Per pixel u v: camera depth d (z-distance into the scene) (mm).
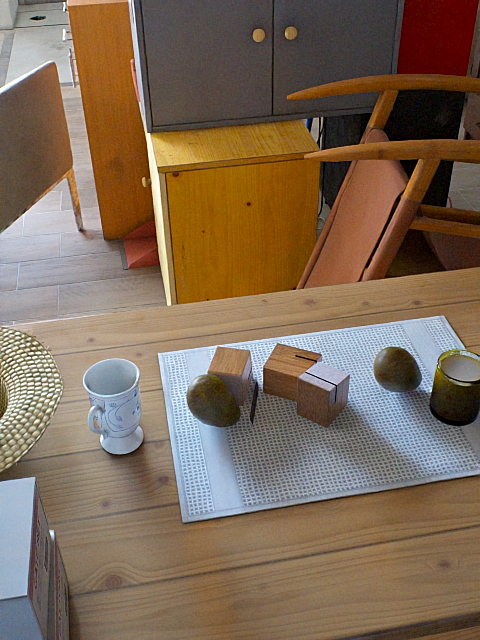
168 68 2115
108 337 1382
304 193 2181
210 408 1142
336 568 986
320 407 1164
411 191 1598
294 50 2150
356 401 1231
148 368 1311
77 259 3001
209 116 2225
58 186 3507
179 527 1042
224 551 1010
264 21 2084
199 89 2169
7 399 1179
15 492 825
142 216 3079
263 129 2229
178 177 2074
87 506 1074
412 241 1982
